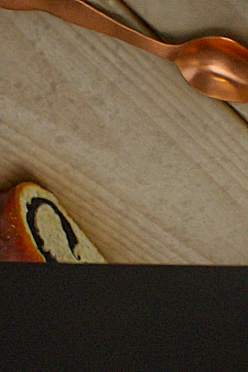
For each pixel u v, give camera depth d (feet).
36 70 0.818
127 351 0.181
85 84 0.823
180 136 0.857
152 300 0.200
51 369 0.175
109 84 0.820
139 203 0.937
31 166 0.916
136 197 0.931
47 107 0.851
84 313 0.194
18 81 0.831
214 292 0.205
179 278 0.210
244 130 0.842
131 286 0.206
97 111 0.847
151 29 0.779
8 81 0.833
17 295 0.201
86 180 0.921
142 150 0.878
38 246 0.869
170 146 0.869
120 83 0.817
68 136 0.877
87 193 0.936
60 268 0.213
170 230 0.963
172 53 0.758
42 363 0.177
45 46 0.796
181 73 0.778
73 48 0.794
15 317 0.192
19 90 0.840
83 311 0.195
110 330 0.188
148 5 0.749
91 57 0.799
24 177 0.930
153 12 0.753
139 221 0.959
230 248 0.973
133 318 0.193
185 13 0.750
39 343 0.183
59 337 0.185
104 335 0.187
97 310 0.196
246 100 0.785
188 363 0.178
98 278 0.209
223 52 0.772
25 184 0.887
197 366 0.177
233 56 0.772
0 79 0.832
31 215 0.876
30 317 0.192
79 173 0.915
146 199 0.931
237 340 0.186
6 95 0.847
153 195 0.925
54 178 0.925
